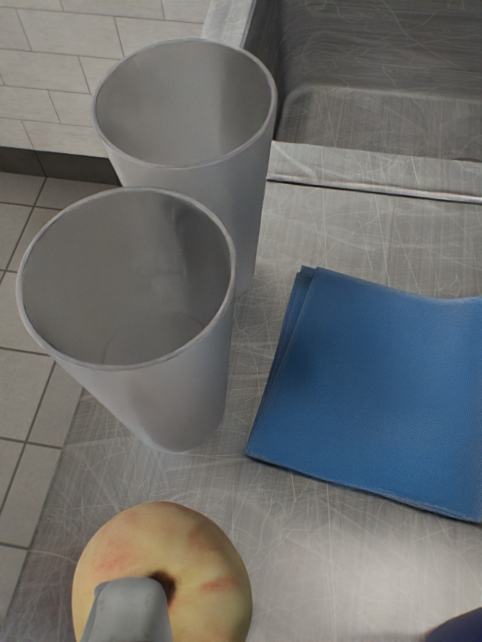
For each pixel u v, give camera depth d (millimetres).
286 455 364
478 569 336
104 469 371
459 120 774
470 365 373
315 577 337
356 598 332
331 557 342
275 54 710
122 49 1293
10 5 1251
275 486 362
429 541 344
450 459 349
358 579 336
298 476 364
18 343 1453
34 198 1664
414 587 333
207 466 369
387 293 413
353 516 352
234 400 389
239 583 285
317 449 366
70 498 363
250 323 415
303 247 443
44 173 1685
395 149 755
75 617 282
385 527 348
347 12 726
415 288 423
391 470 353
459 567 337
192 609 267
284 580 337
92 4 1215
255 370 398
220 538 299
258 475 365
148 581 116
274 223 454
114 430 382
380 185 467
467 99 788
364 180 469
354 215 455
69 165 1638
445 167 474
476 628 225
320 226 451
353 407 377
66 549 349
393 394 380
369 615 327
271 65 693
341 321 404
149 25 1232
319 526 350
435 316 401
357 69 784
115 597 110
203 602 270
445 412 363
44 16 1258
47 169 1668
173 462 371
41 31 1291
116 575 272
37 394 1389
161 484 365
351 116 785
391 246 440
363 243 442
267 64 670
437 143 757
